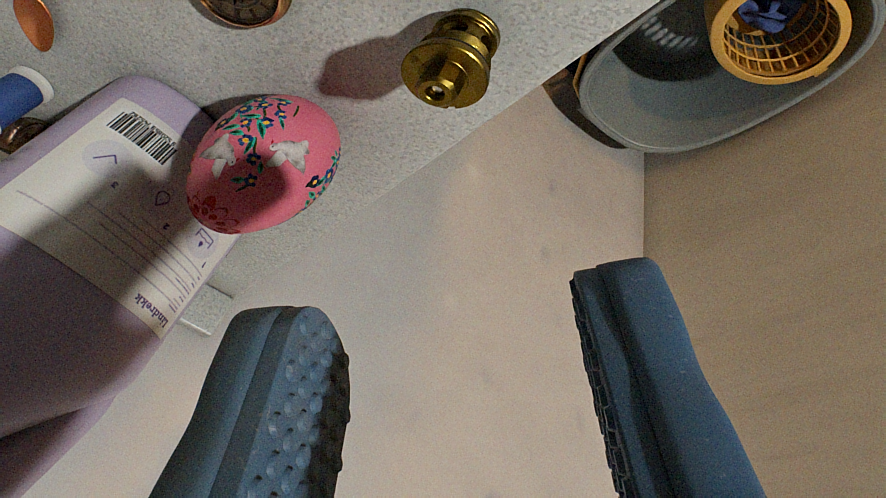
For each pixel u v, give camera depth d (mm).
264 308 76
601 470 578
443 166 714
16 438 191
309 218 332
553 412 588
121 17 252
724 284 714
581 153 946
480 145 787
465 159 749
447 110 251
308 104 245
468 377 550
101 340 203
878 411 463
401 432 470
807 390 526
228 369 65
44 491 307
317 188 234
